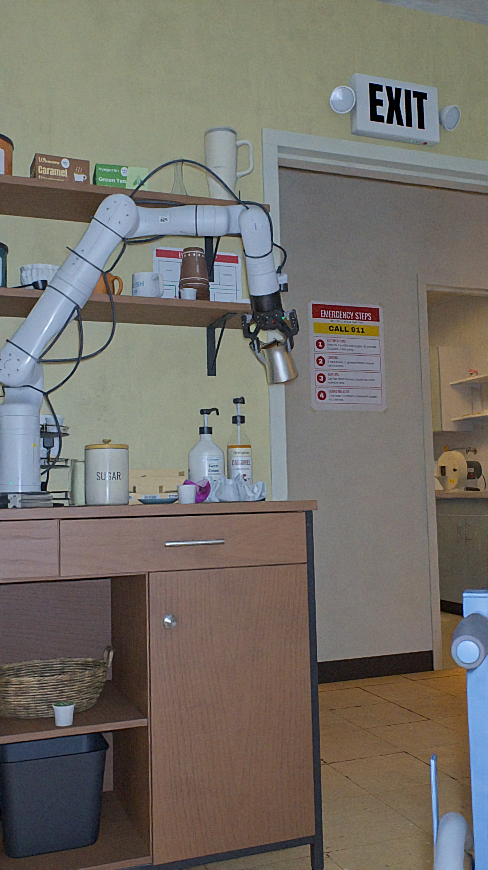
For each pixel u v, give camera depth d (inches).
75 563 69.04
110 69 93.43
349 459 158.49
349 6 105.68
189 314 87.88
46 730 68.08
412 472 163.29
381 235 165.31
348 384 159.75
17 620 84.21
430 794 94.74
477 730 31.58
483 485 255.18
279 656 74.88
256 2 100.88
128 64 94.25
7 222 87.86
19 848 70.01
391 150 105.58
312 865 75.65
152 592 71.18
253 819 72.72
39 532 68.20
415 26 109.14
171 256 94.13
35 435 71.27
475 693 31.70
